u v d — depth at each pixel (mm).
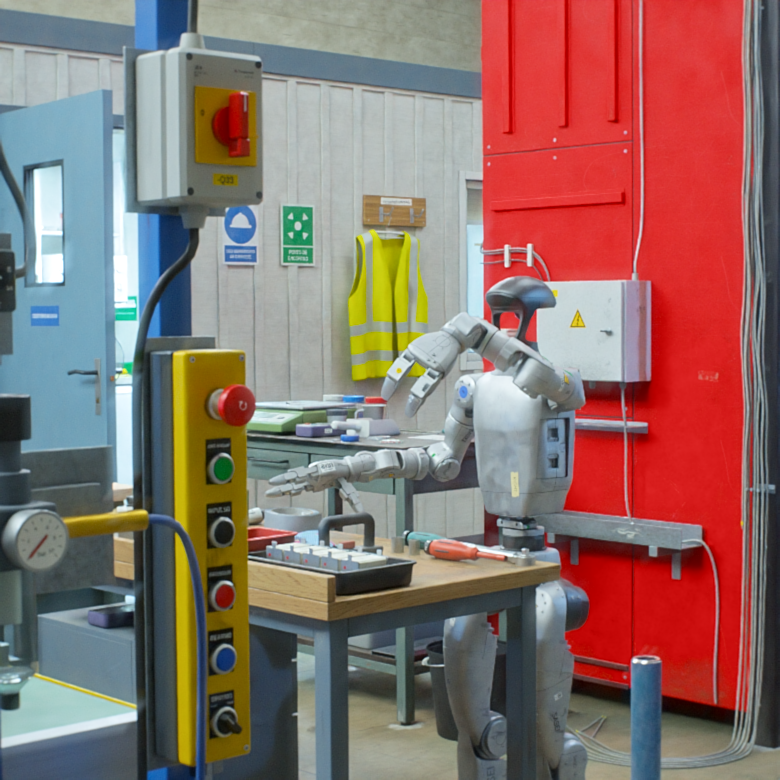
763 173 4539
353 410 5454
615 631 5001
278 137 7308
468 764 3388
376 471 3383
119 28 6685
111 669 3122
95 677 3166
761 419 4575
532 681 2898
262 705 3272
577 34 5023
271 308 7312
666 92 4780
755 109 4509
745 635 4583
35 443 6115
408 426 7914
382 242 7685
